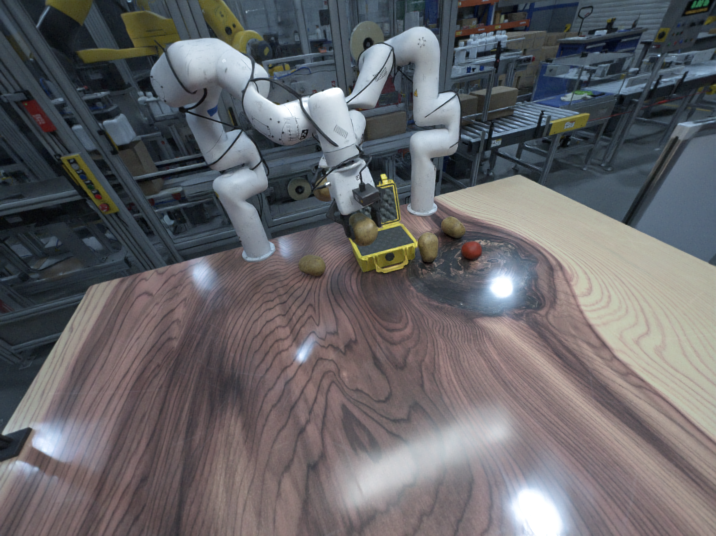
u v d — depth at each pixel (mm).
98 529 518
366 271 972
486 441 557
